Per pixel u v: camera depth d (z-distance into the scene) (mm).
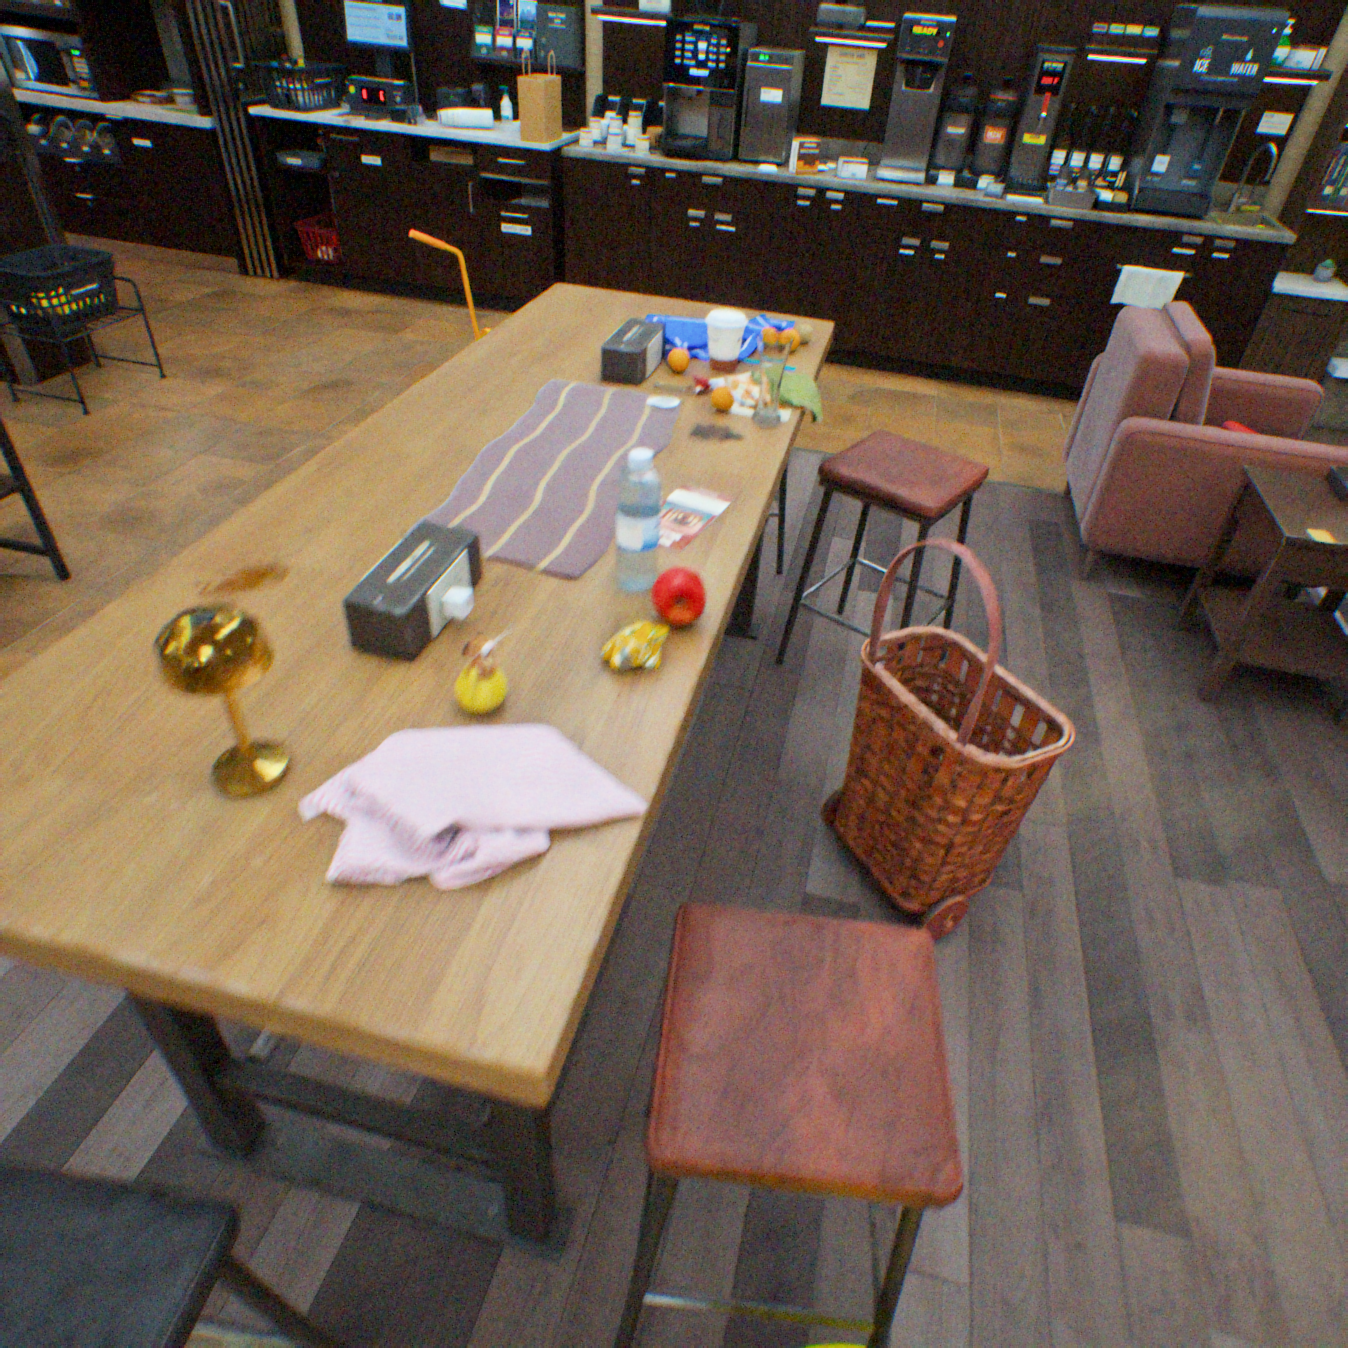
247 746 953
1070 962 1960
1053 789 2387
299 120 5182
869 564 2795
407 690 1106
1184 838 2277
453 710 1083
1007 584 3204
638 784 1007
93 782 952
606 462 1639
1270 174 4153
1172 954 1994
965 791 1682
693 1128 974
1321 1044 1843
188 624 846
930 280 4491
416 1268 1420
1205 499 2945
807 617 2949
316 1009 769
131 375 4139
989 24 4339
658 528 1264
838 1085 1016
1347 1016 1899
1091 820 2306
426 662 1151
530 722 1075
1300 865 2231
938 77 4312
